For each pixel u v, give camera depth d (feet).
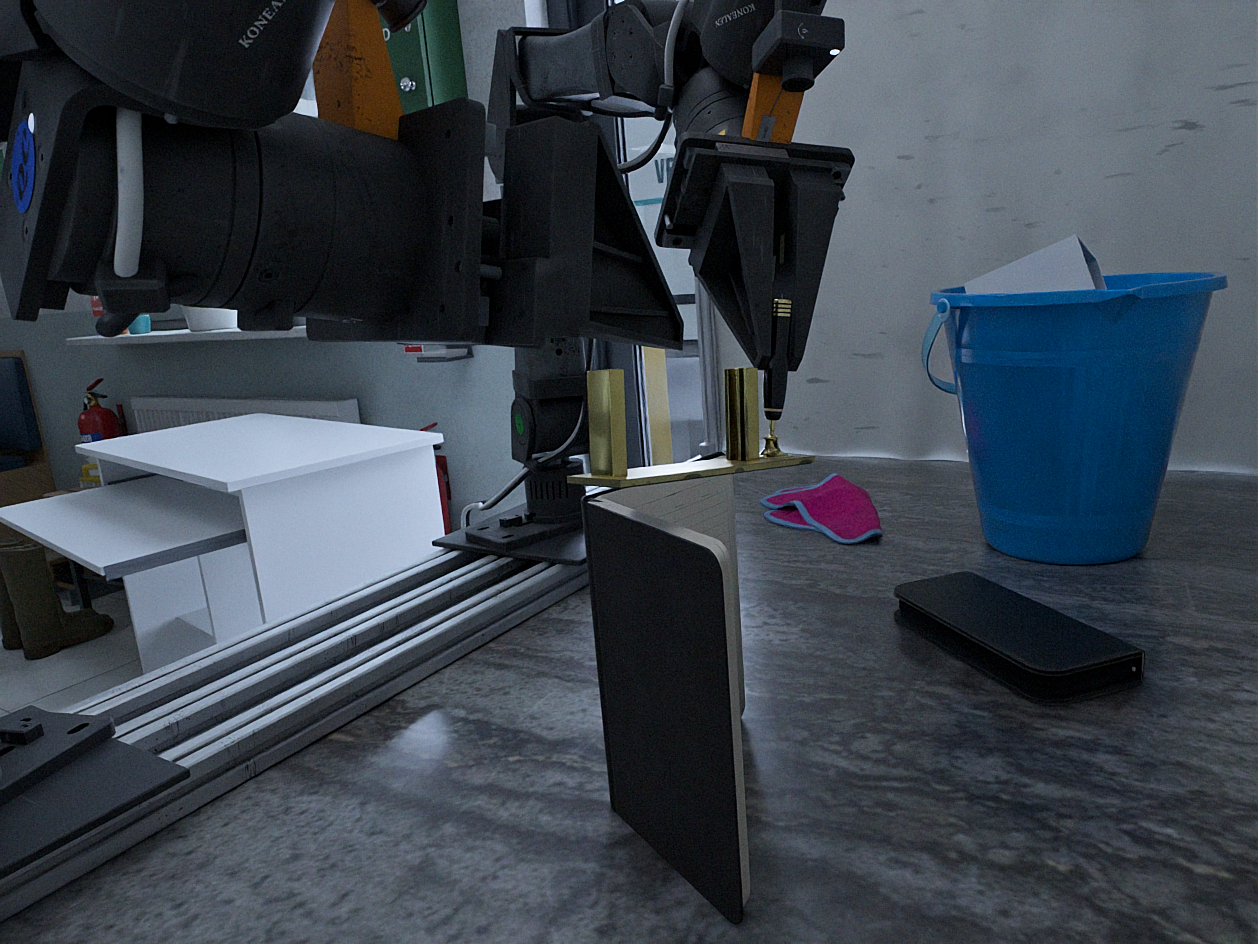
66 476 13.656
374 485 6.268
